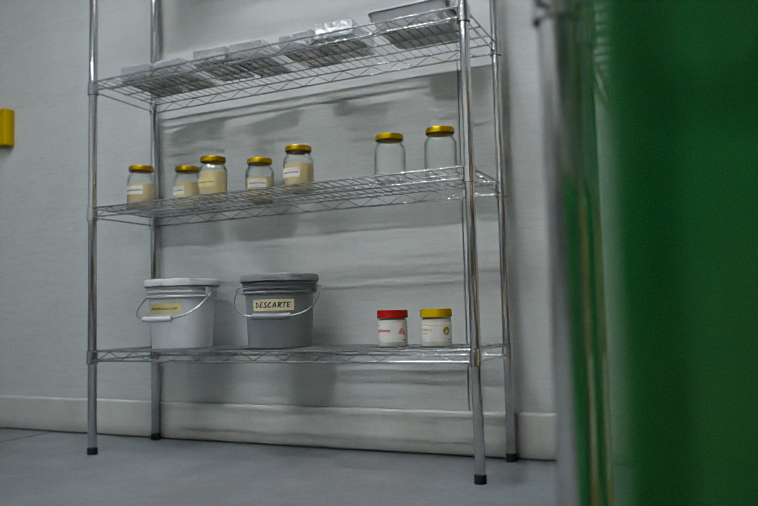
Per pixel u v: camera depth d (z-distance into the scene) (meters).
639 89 0.076
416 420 2.053
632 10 0.077
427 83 2.121
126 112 2.594
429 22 1.782
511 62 2.021
